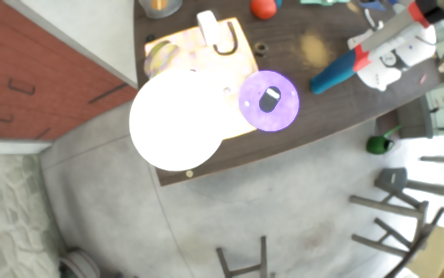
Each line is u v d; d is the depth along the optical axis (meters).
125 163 1.184
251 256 1.139
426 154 1.177
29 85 0.392
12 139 0.591
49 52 0.346
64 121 0.967
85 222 1.147
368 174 1.174
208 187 1.175
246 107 0.314
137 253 1.136
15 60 0.215
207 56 0.323
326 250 1.134
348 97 0.320
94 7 0.295
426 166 1.165
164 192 1.172
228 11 0.332
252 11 0.309
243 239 1.150
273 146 0.314
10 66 0.207
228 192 1.173
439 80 0.332
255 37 0.327
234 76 0.321
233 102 0.318
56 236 1.034
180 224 1.158
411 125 0.996
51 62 0.399
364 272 1.091
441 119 0.564
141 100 0.253
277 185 1.175
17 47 0.183
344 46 0.328
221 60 0.323
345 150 1.188
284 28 0.329
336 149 1.189
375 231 1.133
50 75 0.459
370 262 1.100
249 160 0.312
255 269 0.815
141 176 1.179
